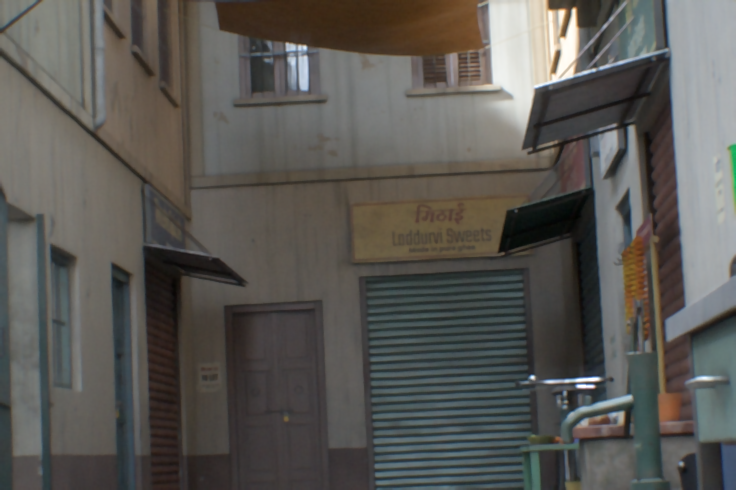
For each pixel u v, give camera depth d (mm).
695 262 7724
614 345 11690
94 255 12133
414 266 16541
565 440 6819
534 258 16498
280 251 16616
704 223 7400
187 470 15841
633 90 8949
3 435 8779
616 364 11618
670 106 8767
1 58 9805
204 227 16675
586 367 14914
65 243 11218
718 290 2031
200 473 16417
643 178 9701
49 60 11027
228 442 16437
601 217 12154
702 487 2468
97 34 12258
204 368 16523
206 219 16683
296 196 16668
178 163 16267
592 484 7800
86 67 12034
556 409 16331
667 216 9075
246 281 15865
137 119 14161
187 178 16582
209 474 16412
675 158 8631
